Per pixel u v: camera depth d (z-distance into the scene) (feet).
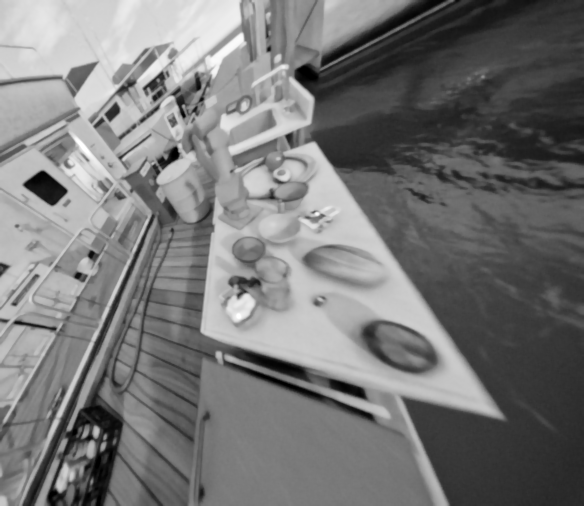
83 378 5.143
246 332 1.436
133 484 2.953
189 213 6.257
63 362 5.855
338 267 1.201
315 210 1.715
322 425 1.153
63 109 9.530
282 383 2.735
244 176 2.866
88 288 8.133
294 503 1.036
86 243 9.231
